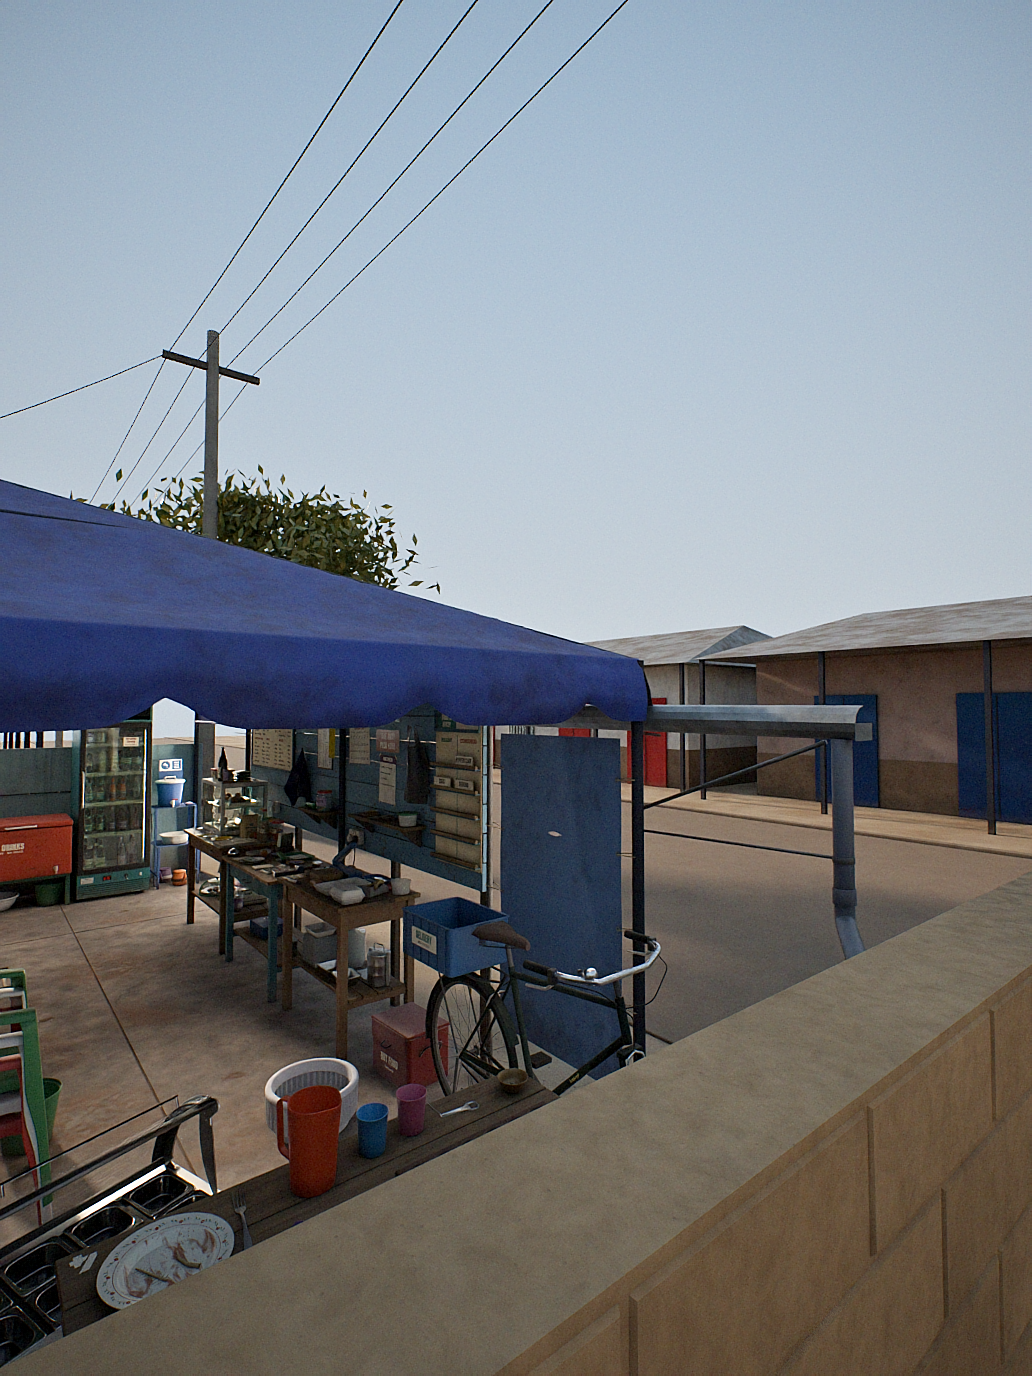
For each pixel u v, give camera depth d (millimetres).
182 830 7728
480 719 2184
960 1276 831
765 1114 662
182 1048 3735
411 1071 3296
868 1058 768
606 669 2578
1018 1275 960
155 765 7576
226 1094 3289
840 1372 645
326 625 2062
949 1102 823
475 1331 431
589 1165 588
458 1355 415
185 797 7758
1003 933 1194
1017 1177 968
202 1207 1520
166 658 1622
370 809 4497
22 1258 2048
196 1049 3724
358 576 9503
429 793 3938
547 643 2578
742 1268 553
